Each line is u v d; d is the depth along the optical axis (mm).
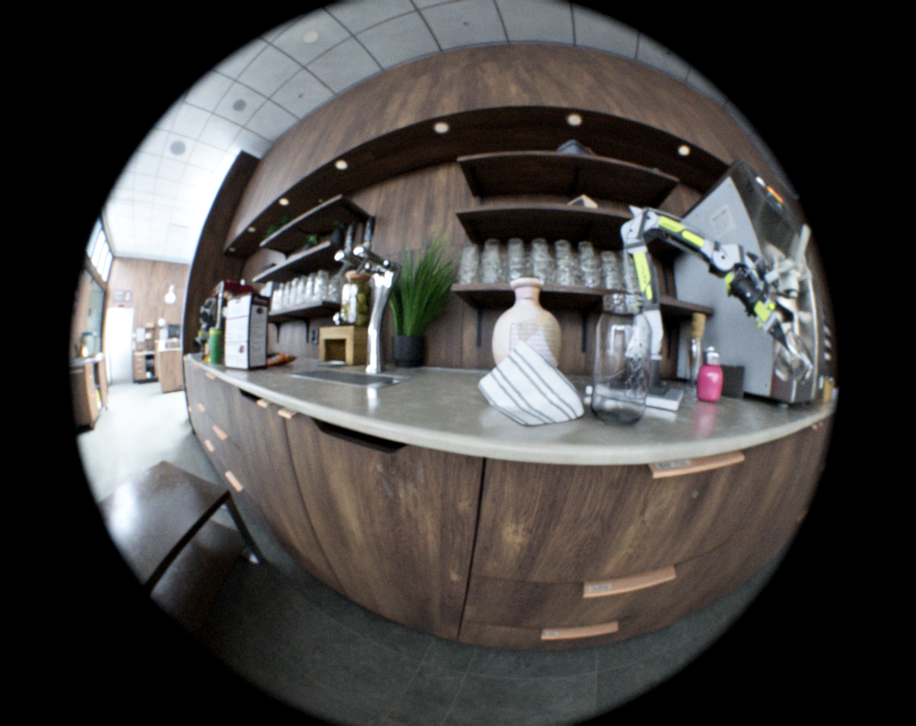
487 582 249
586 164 540
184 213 1259
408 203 1039
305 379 500
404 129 657
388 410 303
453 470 251
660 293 698
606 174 553
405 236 1055
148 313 1799
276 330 1465
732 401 255
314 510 362
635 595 159
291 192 968
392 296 950
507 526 234
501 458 211
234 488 650
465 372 836
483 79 481
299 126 1002
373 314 732
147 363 1825
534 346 442
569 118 470
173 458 708
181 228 1532
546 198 824
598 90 307
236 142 773
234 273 1669
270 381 429
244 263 1765
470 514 248
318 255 970
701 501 139
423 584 290
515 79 433
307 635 216
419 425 251
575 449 189
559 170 627
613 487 192
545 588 219
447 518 259
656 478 173
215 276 1416
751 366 233
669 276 668
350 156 796
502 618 246
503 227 763
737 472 112
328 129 818
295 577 478
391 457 277
